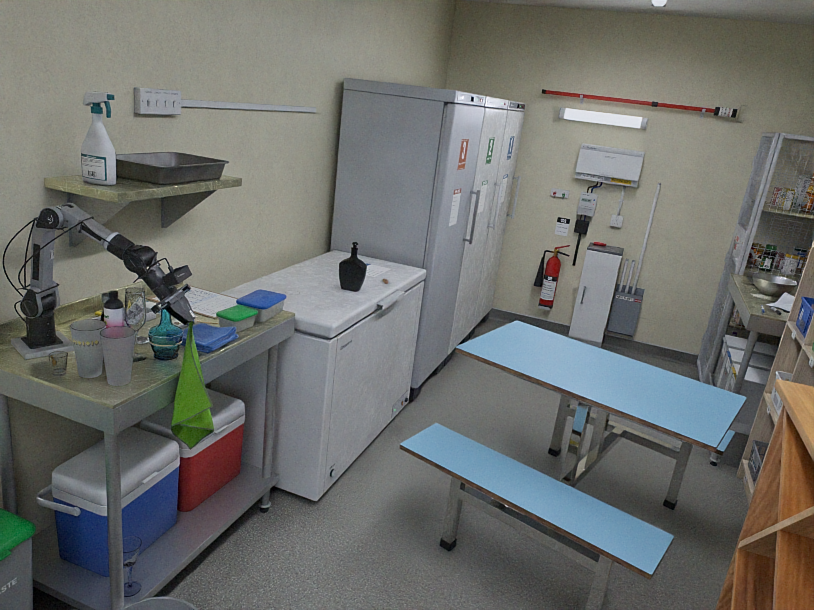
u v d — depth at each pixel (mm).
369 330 2837
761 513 1791
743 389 3948
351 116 3439
